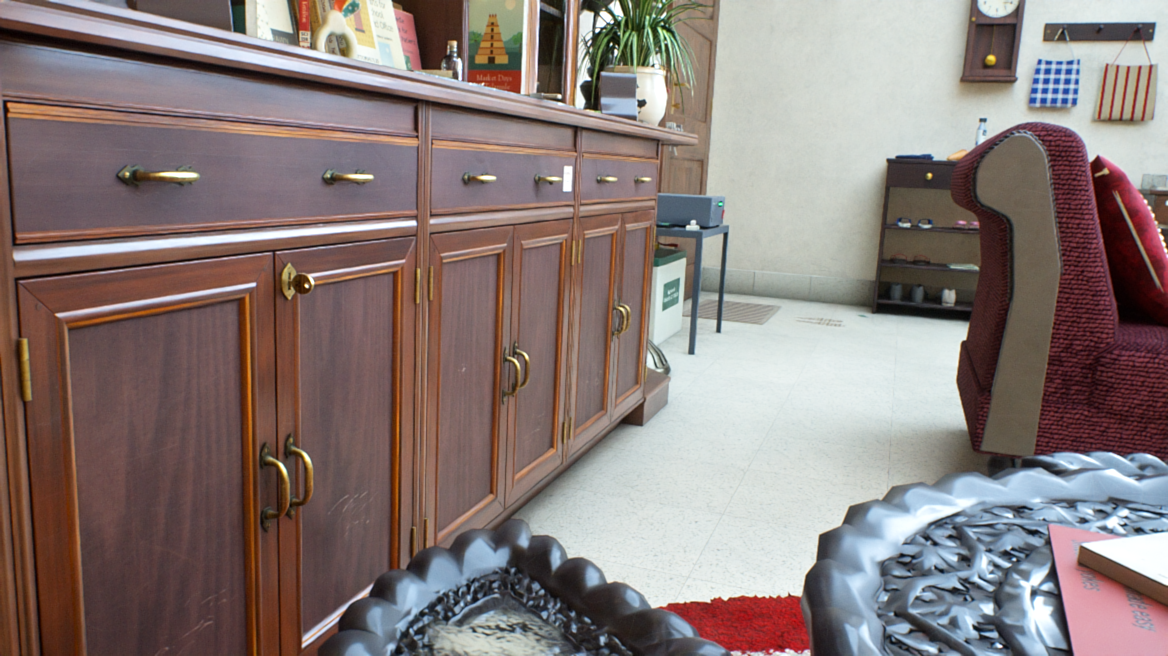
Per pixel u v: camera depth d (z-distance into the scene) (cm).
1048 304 193.7
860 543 61.4
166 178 79.2
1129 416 192.2
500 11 169.5
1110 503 76.0
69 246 73.8
